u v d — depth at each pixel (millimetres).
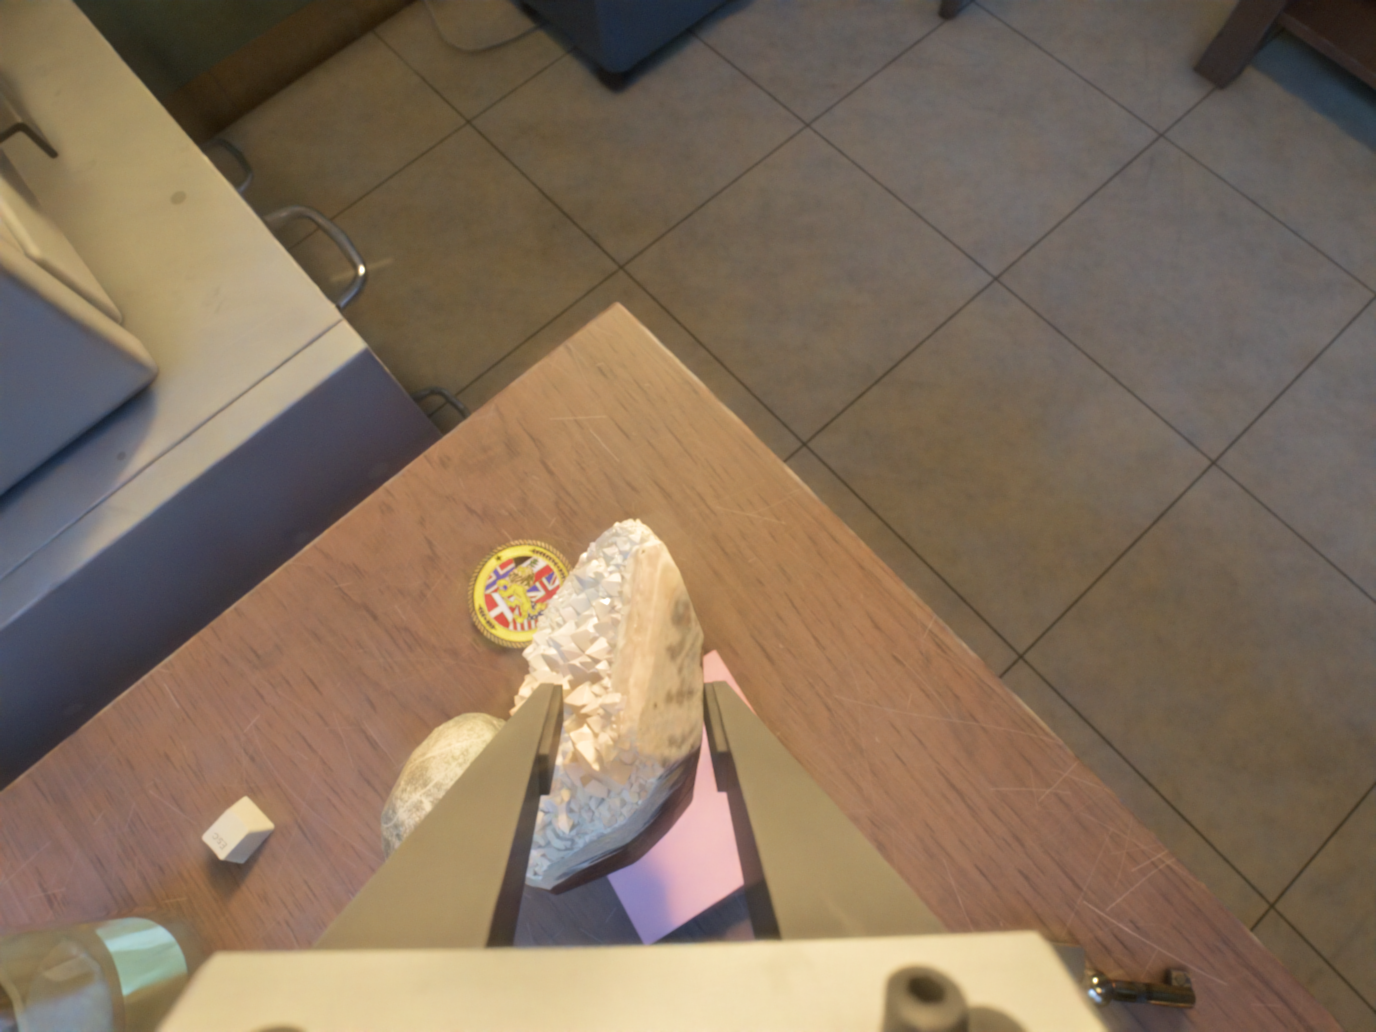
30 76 453
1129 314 1145
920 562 1056
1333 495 1049
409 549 332
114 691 452
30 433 348
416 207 1273
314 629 324
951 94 1280
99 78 449
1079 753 973
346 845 298
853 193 1233
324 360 384
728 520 328
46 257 332
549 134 1301
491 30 1377
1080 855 283
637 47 1228
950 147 1249
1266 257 1161
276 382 382
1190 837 938
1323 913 904
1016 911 279
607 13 1147
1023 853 284
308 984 62
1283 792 945
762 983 63
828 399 1132
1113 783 961
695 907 276
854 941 67
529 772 136
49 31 463
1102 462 1082
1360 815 932
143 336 394
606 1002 61
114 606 397
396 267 1240
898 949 66
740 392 1143
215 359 388
